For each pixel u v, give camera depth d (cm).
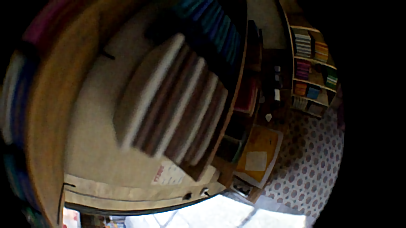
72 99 24.1
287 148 101.6
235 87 32.9
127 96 27.5
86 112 32.0
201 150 33.1
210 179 98.3
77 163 32.3
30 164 5.3
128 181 48.3
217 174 104.9
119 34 30.0
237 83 32.7
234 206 133.1
